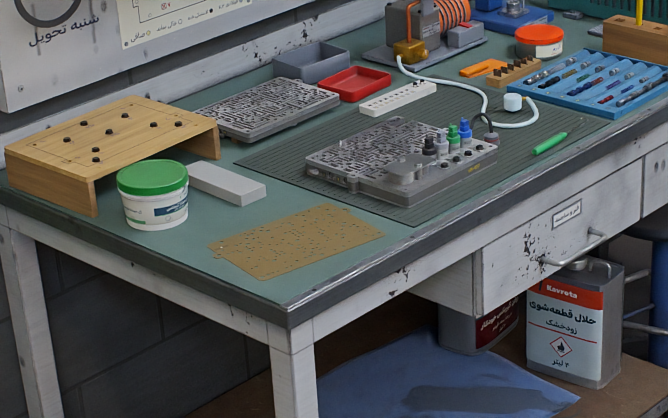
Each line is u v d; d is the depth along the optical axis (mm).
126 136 2421
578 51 2824
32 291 2567
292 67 2753
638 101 2599
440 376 3072
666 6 2886
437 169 2343
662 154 2684
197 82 2758
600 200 2577
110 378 2833
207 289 2151
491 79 2715
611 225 2627
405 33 2841
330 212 2296
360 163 2376
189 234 2254
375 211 2286
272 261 2164
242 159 2481
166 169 2287
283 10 2837
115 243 2270
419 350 3165
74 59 2516
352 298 2157
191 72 2741
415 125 2501
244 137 2513
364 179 2327
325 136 2547
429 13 2791
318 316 2113
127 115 2491
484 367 3094
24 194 2408
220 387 3063
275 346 2112
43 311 2598
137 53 2611
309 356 2124
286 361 2108
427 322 3267
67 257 2671
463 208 2287
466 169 2364
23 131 2507
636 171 2636
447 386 3038
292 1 2848
